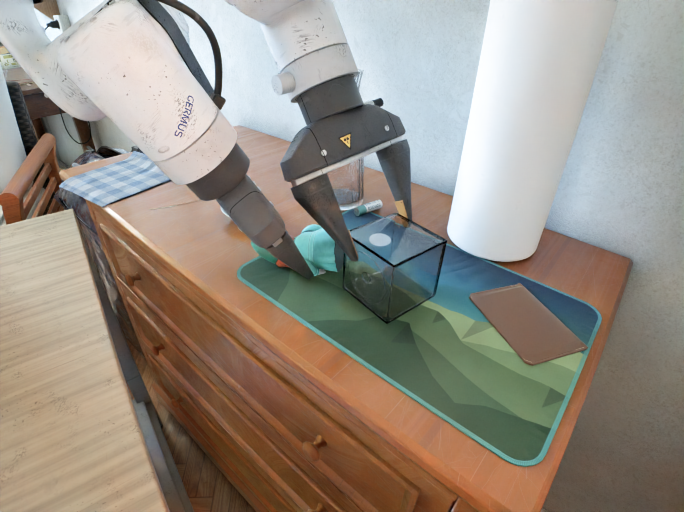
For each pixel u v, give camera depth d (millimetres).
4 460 313
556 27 354
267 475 701
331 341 381
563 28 353
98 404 365
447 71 600
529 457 285
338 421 413
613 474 692
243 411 631
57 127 2307
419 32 603
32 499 289
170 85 283
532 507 257
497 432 303
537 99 391
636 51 435
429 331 396
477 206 480
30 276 528
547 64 372
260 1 285
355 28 675
